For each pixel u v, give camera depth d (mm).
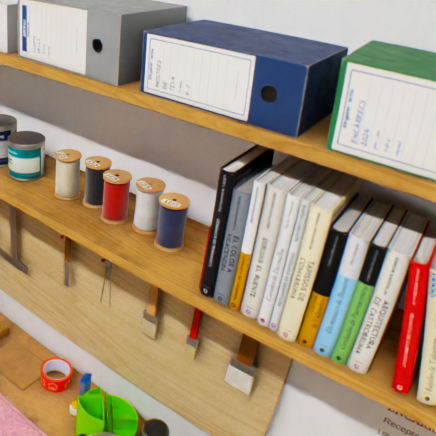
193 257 962
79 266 1387
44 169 1286
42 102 1386
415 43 709
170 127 1100
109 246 1001
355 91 596
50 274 1493
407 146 563
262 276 766
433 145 540
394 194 780
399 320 762
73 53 947
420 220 675
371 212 703
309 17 828
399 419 826
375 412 862
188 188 1101
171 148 1111
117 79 881
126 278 1264
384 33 741
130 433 1304
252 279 780
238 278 797
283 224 720
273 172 773
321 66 680
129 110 1174
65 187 1158
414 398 610
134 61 897
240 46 735
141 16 878
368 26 758
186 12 964
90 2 968
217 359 1103
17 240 1576
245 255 778
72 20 930
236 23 932
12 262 1586
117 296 1303
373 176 595
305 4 827
